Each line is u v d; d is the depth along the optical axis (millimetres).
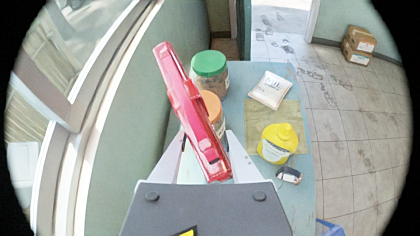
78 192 261
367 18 1178
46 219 197
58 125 266
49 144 241
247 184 85
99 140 310
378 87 1390
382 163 1035
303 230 415
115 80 377
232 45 1852
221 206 72
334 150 1193
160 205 72
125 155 403
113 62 383
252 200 75
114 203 339
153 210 69
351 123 1266
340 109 1344
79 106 292
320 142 1244
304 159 515
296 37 1843
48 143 239
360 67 1547
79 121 293
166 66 197
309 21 1559
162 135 639
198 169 548
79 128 293
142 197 75
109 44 366
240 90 663
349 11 1221
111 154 348
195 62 547
